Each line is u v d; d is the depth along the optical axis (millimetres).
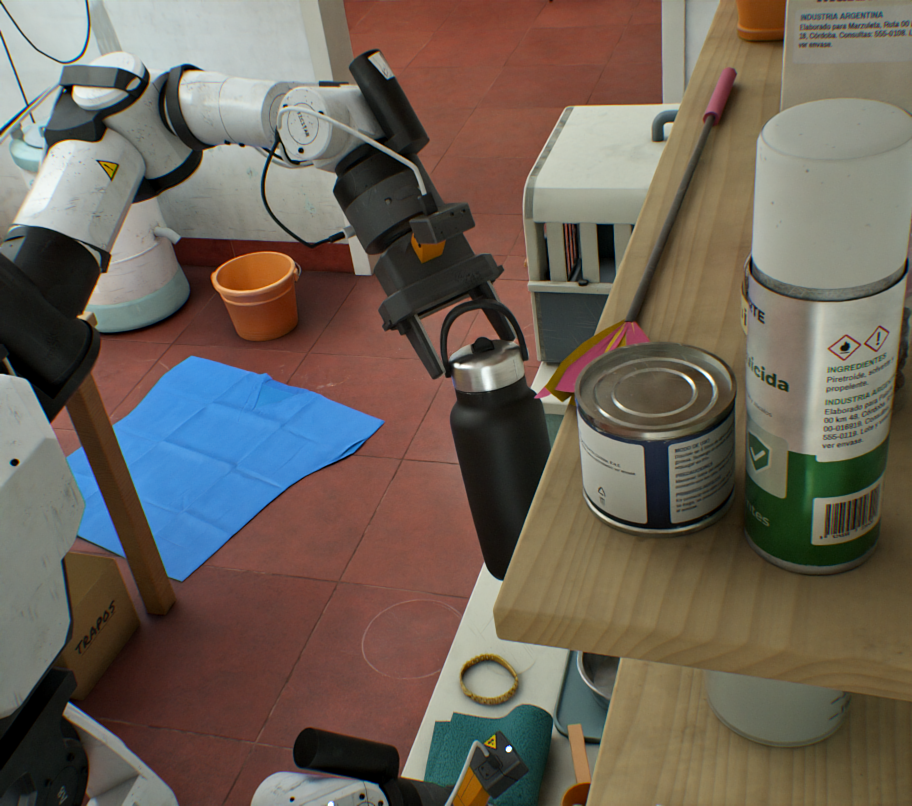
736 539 528
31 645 1044
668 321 678
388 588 2685
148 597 2683
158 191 1292
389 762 1079
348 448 3124
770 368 457
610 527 544
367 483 2999
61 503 1038
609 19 5533
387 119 1103
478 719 1368
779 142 412
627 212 1510
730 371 528
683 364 544
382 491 2965
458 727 1363
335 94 1103
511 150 4524
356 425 3201
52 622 1070
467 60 5355
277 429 3223
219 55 3570
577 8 5714
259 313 3554
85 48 3656
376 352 3493
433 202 1045
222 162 3792
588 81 4972
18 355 1100
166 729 2442
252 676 2523
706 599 502
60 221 1155
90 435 2413
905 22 712
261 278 3723
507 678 1441
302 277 3922
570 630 505
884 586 496
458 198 4252
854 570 505
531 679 1435
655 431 500
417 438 3125
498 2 5939
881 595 492
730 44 1005
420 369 3390
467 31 5661
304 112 1029
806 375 448
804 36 735
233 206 3881
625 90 4843
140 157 1249
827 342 437
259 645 2593
